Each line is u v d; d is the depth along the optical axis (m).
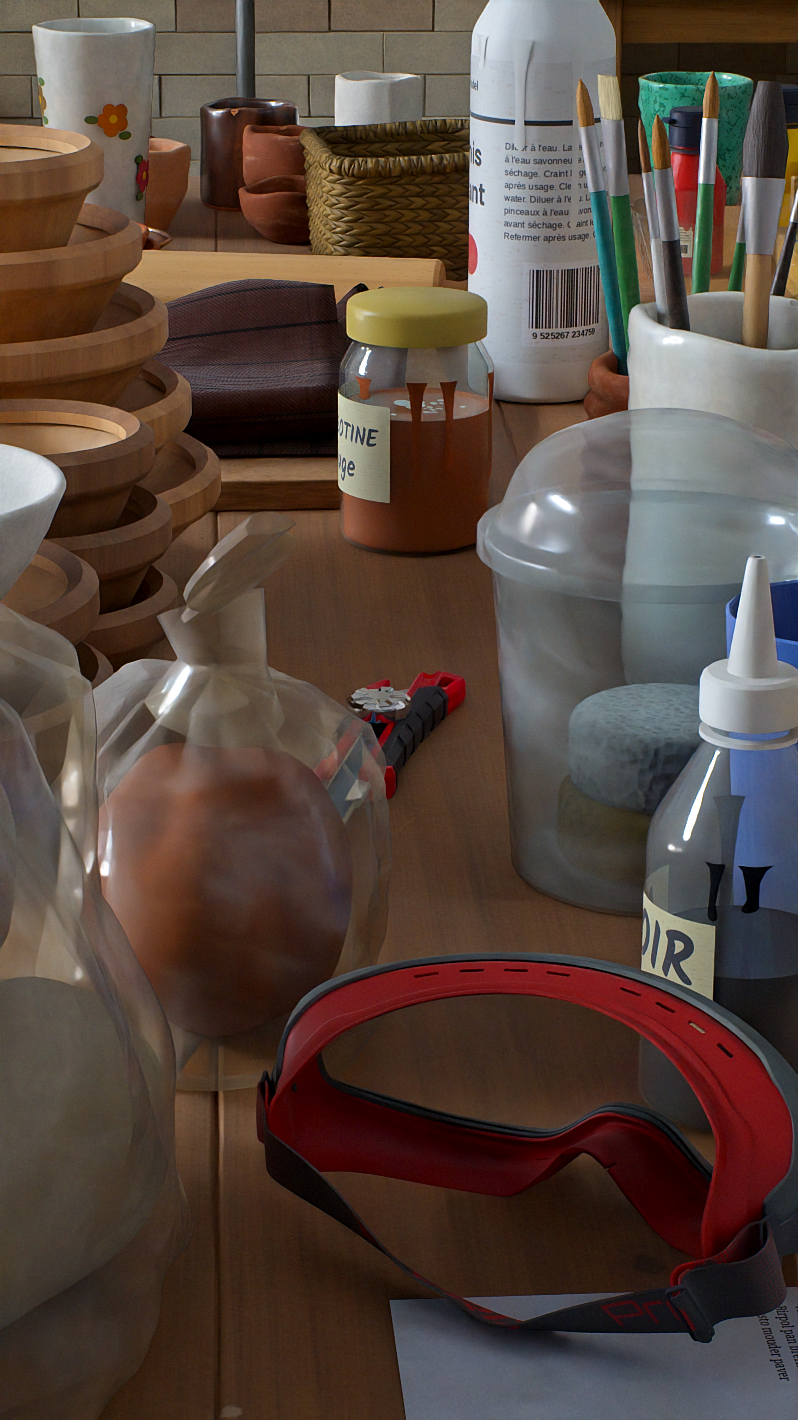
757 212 1.331
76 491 1.234
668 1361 0.828
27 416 1.315
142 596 1.315
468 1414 0.803
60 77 2.140
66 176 1.364
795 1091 0.832
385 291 1.545
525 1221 0.901
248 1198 0.914
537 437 1.757
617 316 1.456
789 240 1.433
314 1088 0.915
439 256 2.084
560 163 1.782
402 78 2.518
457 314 1.502
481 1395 0.811
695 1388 0.815
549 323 1.810
